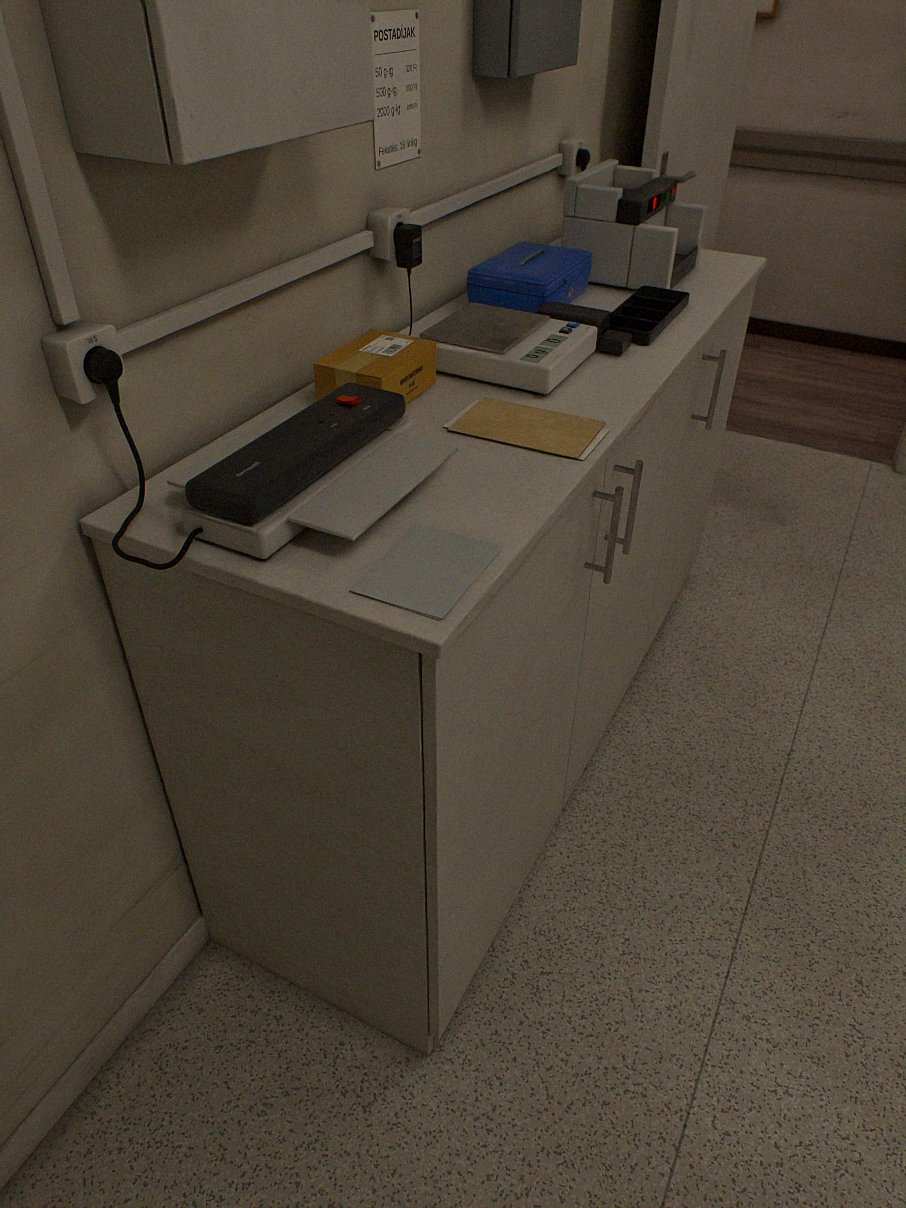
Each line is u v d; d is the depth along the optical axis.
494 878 1.401
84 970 1.306
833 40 3.509
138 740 1.264
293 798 1.175
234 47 0.860
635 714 2.093
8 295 0.880
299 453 1.013
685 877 1.721
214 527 0.969
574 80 1.971
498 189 1.751
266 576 0.946
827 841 1.798
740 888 1.703
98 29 0.807
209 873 1.437
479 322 1.450
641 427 1.414
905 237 3.761
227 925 1.523
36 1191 1.266
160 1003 1.496
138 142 0.855
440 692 0.930
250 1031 1.460
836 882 1.718
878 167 3.655
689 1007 1.507
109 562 1.069
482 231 1.778
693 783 1.919
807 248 3.960
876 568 2.620
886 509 2.907
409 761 1.005
